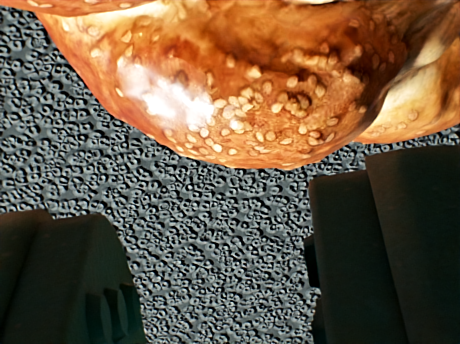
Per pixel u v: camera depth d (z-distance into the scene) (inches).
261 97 9.70
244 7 9.88
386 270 2.11
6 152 12.92
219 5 9.87
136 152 13.22
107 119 12.86
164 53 9.85
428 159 2.45
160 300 14.82
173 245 14.24
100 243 2.55
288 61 9.70
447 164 2.42
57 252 2.41
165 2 9.90
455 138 13.87
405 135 11.72
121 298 2.55
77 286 2.28
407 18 10.05
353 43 9.73
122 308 2.54
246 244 14.44
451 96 11.48
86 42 10.25
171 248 14.27
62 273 2.32
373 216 2.31
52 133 12.86
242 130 9.87
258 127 9.86
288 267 14.82
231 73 9.71
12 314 2.21
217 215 14.04
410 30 10.17
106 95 10.51
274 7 9.90
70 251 2.41
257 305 15.18
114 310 2.48
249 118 9.81
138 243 14.13
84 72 10.54
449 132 13.80
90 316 2.30
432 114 11.44
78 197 13.51
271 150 10.09
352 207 2.36
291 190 13.98
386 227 2.21
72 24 10.26
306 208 14.21
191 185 13.67
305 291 15.15
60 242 2.45
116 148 13.14
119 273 2.72
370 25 9.83
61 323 2.15
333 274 2.13
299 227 14.40
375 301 2.02
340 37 9.73
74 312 2.21
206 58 9.75
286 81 9.67
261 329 15.49
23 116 12.65
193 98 9.85
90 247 2.45
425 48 10.29
